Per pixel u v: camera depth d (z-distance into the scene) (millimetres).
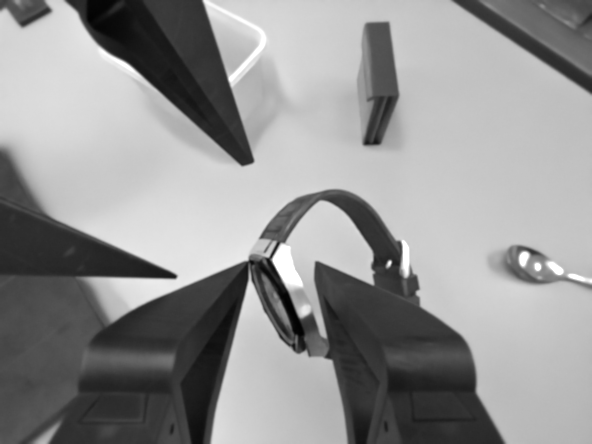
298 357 364
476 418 63
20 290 367
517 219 404
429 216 411
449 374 68
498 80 475
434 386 68
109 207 437
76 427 60
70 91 506
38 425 321
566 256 386
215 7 408
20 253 77
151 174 450
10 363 342
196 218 425
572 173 421
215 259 406
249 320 379
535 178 421
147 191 442
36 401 328
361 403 96
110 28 114
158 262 408
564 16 529
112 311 390
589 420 331
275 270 122
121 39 111
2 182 415
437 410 65
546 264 381
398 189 425
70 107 496
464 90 472
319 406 347
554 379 345
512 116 453
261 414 347
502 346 358
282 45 517
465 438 60
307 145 454
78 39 542
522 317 366
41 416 323
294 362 362
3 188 412
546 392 341
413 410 65
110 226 427
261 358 365
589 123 444
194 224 423
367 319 82
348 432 99
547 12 536
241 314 382
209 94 106
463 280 383
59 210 439
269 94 486
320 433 338
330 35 519
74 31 549
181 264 406
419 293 380
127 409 64
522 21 534
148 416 62
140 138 471
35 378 335
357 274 391
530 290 376
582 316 364
